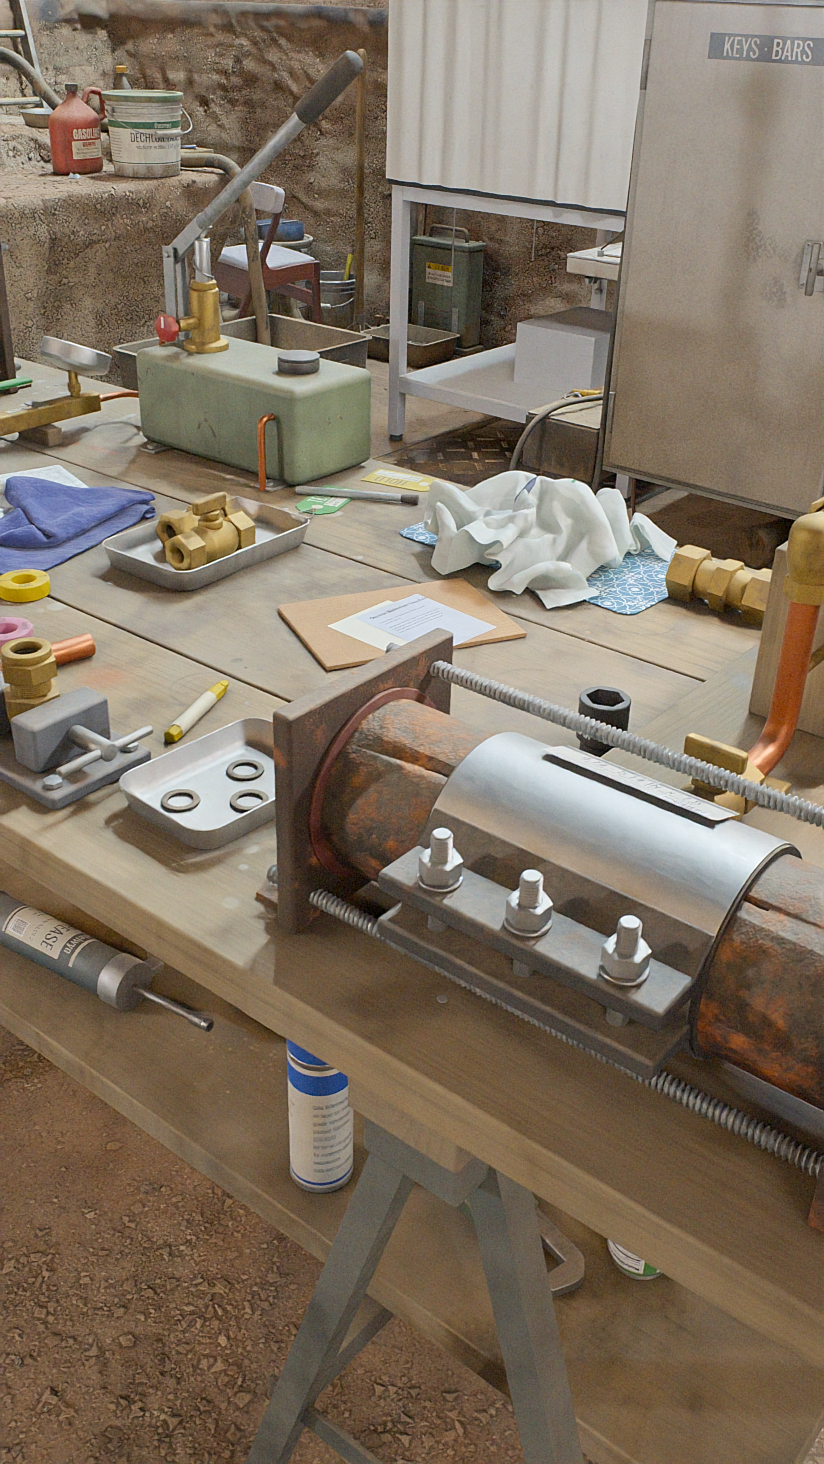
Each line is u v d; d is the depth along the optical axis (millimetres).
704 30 2471
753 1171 720
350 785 839
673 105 2562
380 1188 949
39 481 1542
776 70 2415
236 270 5234
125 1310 1605
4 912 1633
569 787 778
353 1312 1088
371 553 1486
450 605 1354
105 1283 1637
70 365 1779
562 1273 1242
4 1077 1938
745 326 2636
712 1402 1150
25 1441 1455
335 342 4467
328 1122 1290
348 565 1453
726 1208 697
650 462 2888
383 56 5868
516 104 3881
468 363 4766
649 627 1334
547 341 4423
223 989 879
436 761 821
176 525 1438
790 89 2412
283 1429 1202
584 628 1327
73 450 1778
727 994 696
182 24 6507
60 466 1699
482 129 3994
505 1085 771
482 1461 1451
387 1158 865
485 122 3971
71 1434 1464
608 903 728
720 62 2474
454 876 755
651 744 819
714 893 706
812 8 2337
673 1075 782
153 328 4390
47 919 1621
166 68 6677
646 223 2688
